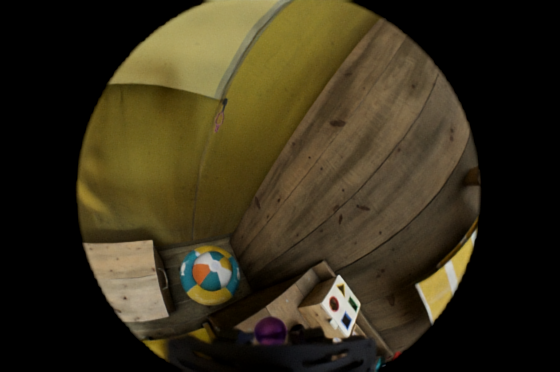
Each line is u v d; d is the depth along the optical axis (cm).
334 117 40.5
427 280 12.8
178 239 68.9
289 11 13.7
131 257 29.5
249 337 8.1
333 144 41.6
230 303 67.9
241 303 55.2
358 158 35.7
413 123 23.6
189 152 37.8
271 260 66.2
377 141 30.8
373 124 30.9
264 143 55.2
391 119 26.5
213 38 14.3
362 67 28.7
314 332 6.7
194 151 38.7
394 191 28.1
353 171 37.2
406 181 25.4
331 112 41.1
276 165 62.5
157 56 9.7
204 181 51.3
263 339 8.2
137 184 30.1
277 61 28.9
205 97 27.8
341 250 39.7
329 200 43.6
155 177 34.3
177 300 48.7
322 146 45.0
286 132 57.0
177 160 36.6
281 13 14.1
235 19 11.7
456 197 13.0
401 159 26.1
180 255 72.5
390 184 29.0
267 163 66.8
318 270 43.4
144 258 34.3
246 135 46.8
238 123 41.1
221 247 99.0
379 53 21.5
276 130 53.0
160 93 18.7
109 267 16.9
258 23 14.9
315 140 46.9
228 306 62.3
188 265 63.5
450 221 14.2
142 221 40.6
